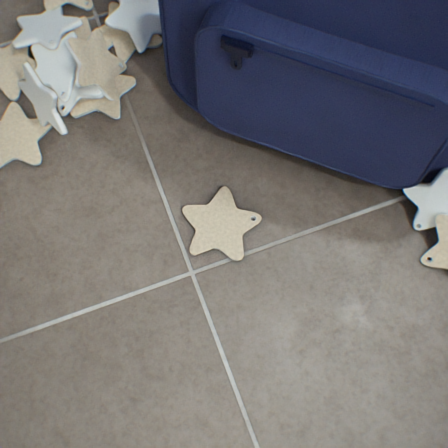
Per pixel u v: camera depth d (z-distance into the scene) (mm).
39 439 628
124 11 758
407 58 520
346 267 686
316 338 661
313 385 646
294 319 667
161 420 634
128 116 744
